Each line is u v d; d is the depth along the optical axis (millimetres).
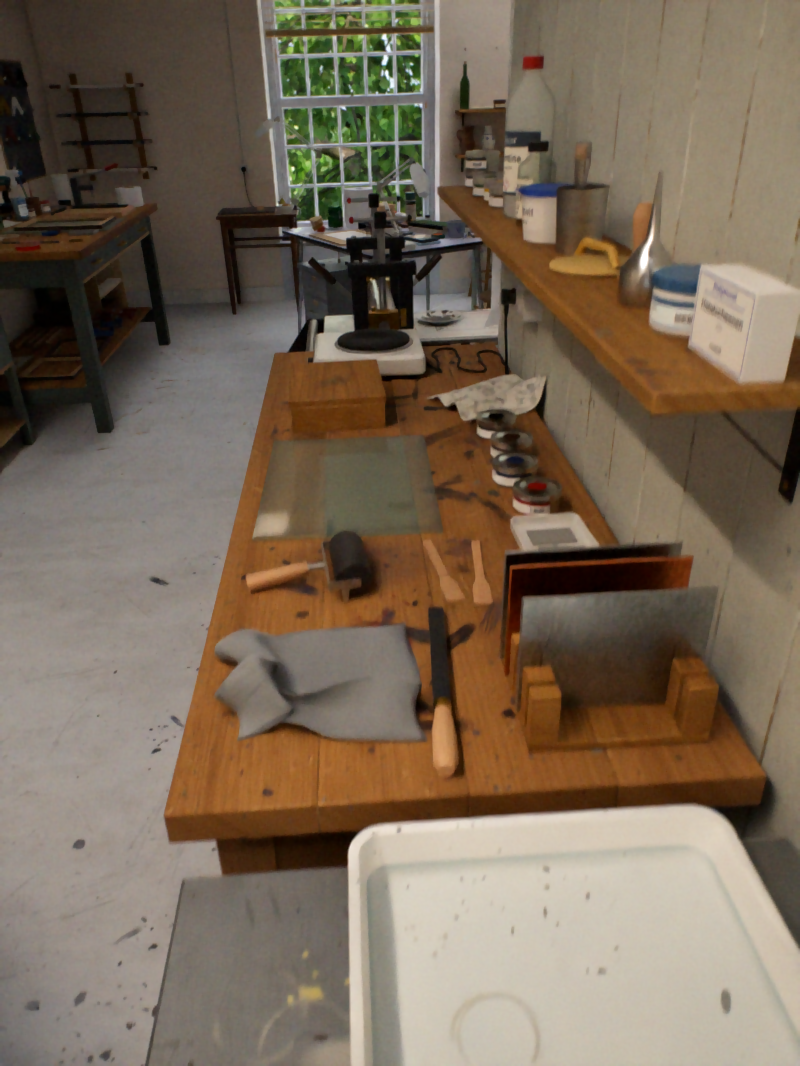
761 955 673
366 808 801
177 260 6582
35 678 2426
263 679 876
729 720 883
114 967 1617
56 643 2578
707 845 762
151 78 5971
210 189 6345
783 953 644
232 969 702
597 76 1291
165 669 2443
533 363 1842
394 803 800
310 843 878
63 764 2109
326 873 784
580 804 816
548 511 1305
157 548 3101
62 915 1722
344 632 1042
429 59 6337
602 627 834
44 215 4867
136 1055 1470
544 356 1734
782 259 773
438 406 1781
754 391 634
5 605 2782
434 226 4831
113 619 2687
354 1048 584
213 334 5861
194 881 781
